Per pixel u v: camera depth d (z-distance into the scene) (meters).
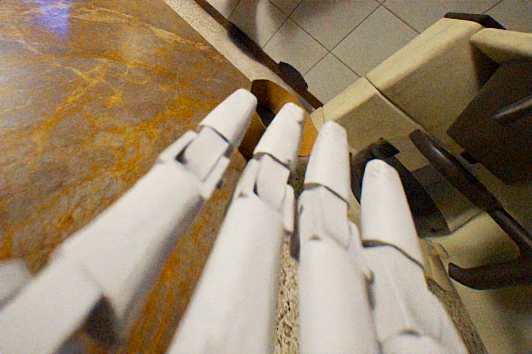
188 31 0.419
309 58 0.508
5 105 0.147
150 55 0.288
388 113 0.333
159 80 0.262
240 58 0.483
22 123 0.145
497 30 0.229
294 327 0.154
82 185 0.140
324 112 0.417
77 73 0.200
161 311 0.120
